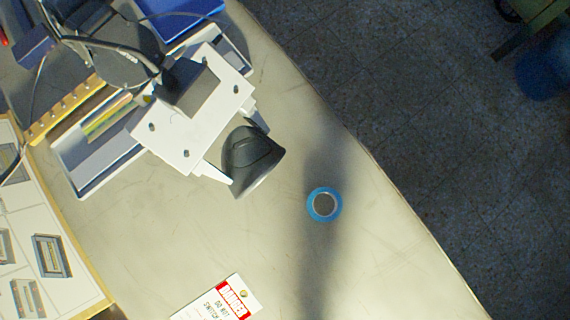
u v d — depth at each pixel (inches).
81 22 10.73
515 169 55.94
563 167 55.85
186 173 14.77
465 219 54.55
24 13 25.73
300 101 24.71
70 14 11.40
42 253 20.31
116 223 23.29
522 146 56.68
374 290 22.36
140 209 23.47
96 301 21.14
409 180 55.86
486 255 53.36
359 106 58.14
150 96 13.63
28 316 16.95
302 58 59.74
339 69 59.34
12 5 25.96
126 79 11.10
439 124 57.50
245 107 16.06
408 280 22.43
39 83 25.29
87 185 23.52
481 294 52.16
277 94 24.82
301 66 59.47
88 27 10.16
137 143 23.70
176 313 22.15
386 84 58.82
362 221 23.21
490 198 55.10
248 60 25.31
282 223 23.24
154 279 22.61
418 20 61.13
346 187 23.62
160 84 10.50
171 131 14.12
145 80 11.37
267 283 22.54
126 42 10.76
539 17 44.21
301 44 60.22
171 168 23.96
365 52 59.90
